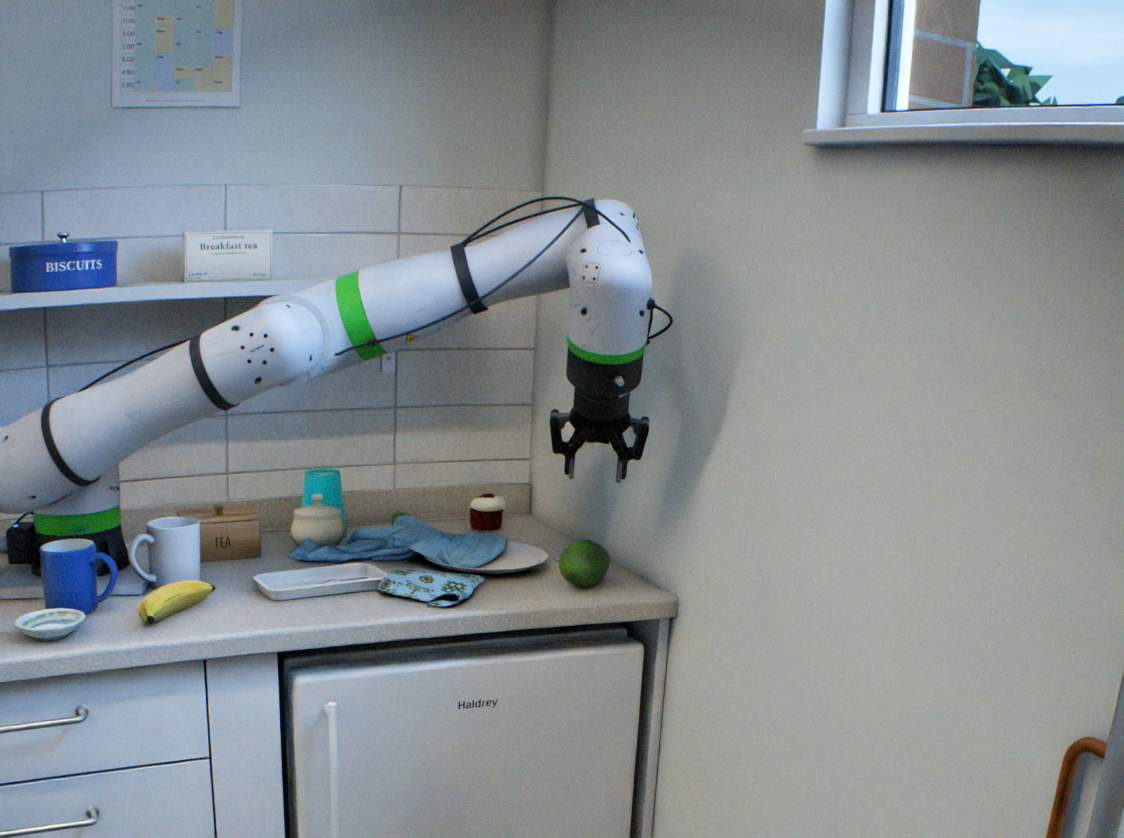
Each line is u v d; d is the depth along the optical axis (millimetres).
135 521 2083
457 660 1819
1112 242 1034
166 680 1659
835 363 1454
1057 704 1212
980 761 1333
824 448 1504
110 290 1734
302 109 1902
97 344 1946
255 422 2111
